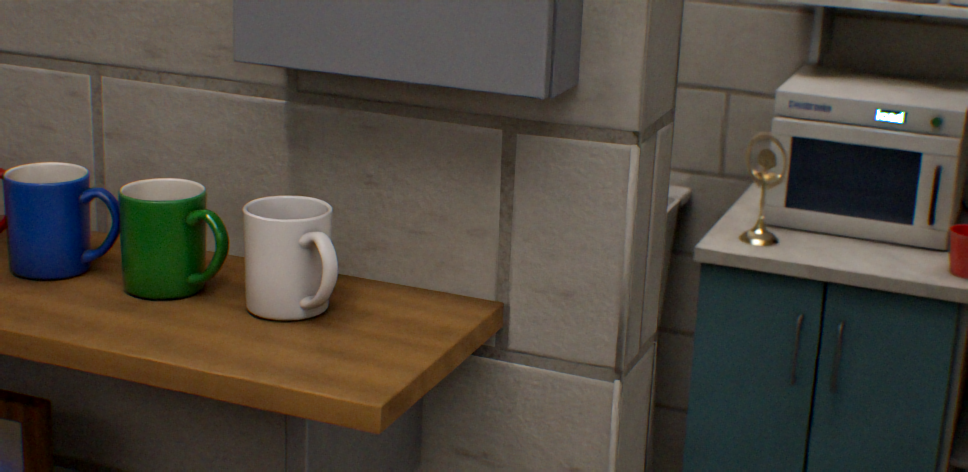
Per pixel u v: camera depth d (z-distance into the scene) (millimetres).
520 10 1223
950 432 3226
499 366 1423
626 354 1373
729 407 3381
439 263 1418
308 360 1241
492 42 1239
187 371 1220
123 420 1613
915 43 3627
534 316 1395
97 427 1629
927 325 3164
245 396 1204
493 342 1419
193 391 1223
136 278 1359
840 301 3221
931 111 3280
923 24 3610
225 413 1559
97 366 1253
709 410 3401
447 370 1285
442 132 1381
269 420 1541
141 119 1501
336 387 1190
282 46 1314
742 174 3874
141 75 1490
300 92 1428
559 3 1234
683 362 4073
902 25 3628
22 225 1382
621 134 1318
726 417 3390
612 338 1372
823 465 3333
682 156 3920
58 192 1375
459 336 1309
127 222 1347
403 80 1279
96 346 1251
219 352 1250
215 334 1289
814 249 3313
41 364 1635
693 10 3809
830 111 3362
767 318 3292
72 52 1512
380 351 1268
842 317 3228
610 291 1360
